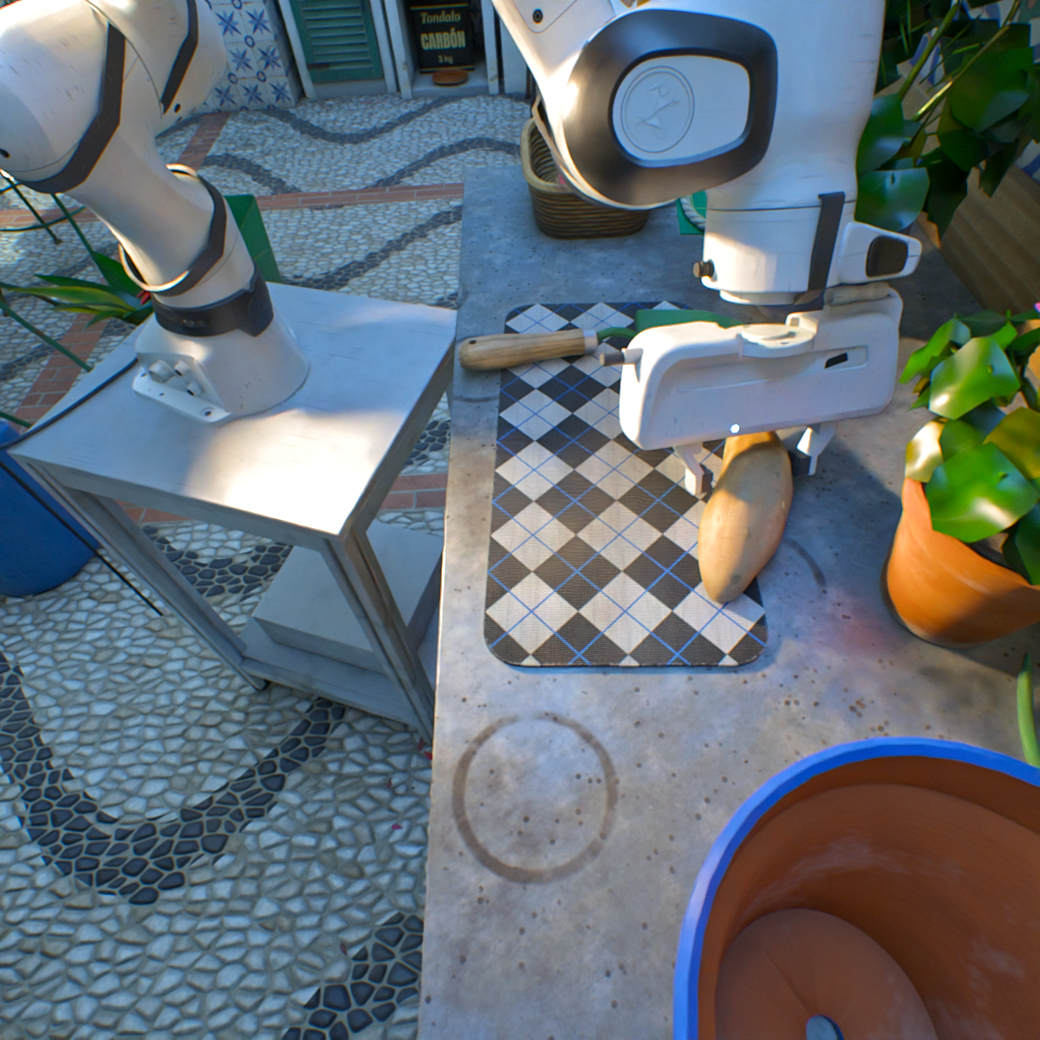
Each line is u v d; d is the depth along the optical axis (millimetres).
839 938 327
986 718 399
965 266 661
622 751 399
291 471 710
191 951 1067
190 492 699
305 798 1206
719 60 312
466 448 560
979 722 398
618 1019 319
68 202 2691
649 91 320
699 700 416
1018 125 432
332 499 683
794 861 278
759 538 431
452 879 360
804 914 334
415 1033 988
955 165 479
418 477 1674
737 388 429
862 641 434
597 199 415
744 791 381
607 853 364
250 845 1161
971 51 516
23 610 1487
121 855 1161
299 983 1033
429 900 355
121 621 1457
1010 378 294
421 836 1157
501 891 356
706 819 373
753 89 319
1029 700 397
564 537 493
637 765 393
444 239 2369
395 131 2959
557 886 356
